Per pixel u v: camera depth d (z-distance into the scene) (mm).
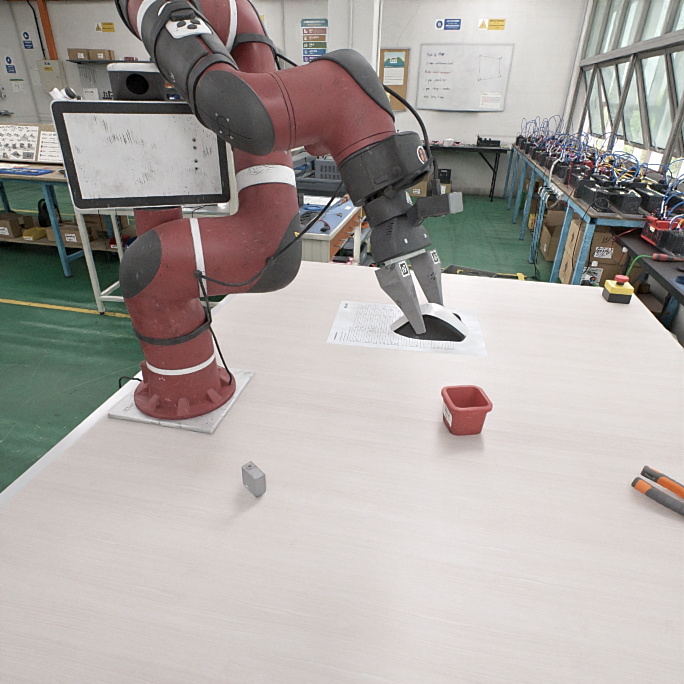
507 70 6736
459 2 6514
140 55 7756
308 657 553
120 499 759
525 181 6860
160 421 924
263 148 540
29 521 717
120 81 714
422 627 587
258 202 806
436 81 6990
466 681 534
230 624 585
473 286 1650
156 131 762
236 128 527
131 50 7751
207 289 795
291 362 1157
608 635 583
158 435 902
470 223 5894
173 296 796
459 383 1089
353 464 843
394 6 6698
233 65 558
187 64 562
